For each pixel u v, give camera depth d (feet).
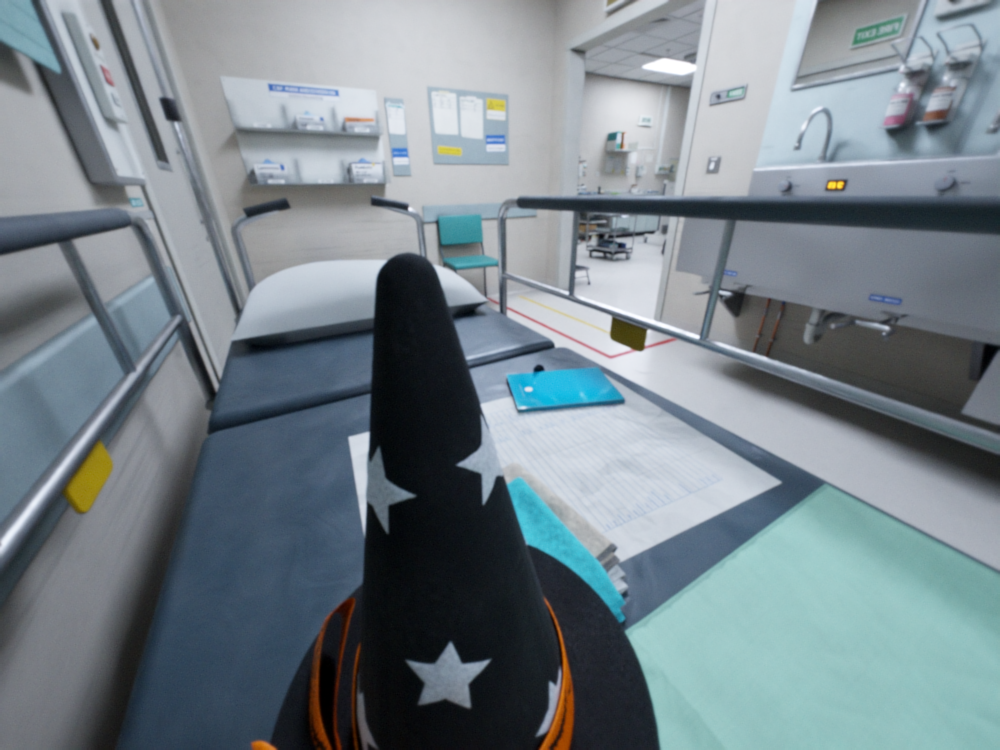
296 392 1.994
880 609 0.919
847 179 5.853
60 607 1.392
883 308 4.573
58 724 1.264
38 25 2.037
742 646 0.852
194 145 6.730
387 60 9.238
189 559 1.089
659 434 1.589
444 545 0.208
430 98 9.967
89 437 1.224
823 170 6.090
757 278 5.738
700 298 8.763
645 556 1.067
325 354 2.459
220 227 7.331
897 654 0.831
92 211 1.631
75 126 2.350
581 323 10.308
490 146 11.187
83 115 2.349
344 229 10.160
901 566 1.020
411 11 9.108
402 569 0.212
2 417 1.250
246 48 7.988
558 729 0.280
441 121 10.296
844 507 1.209
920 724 0.723
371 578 0.231
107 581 1.674
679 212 1.795
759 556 1.057
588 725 0.313
